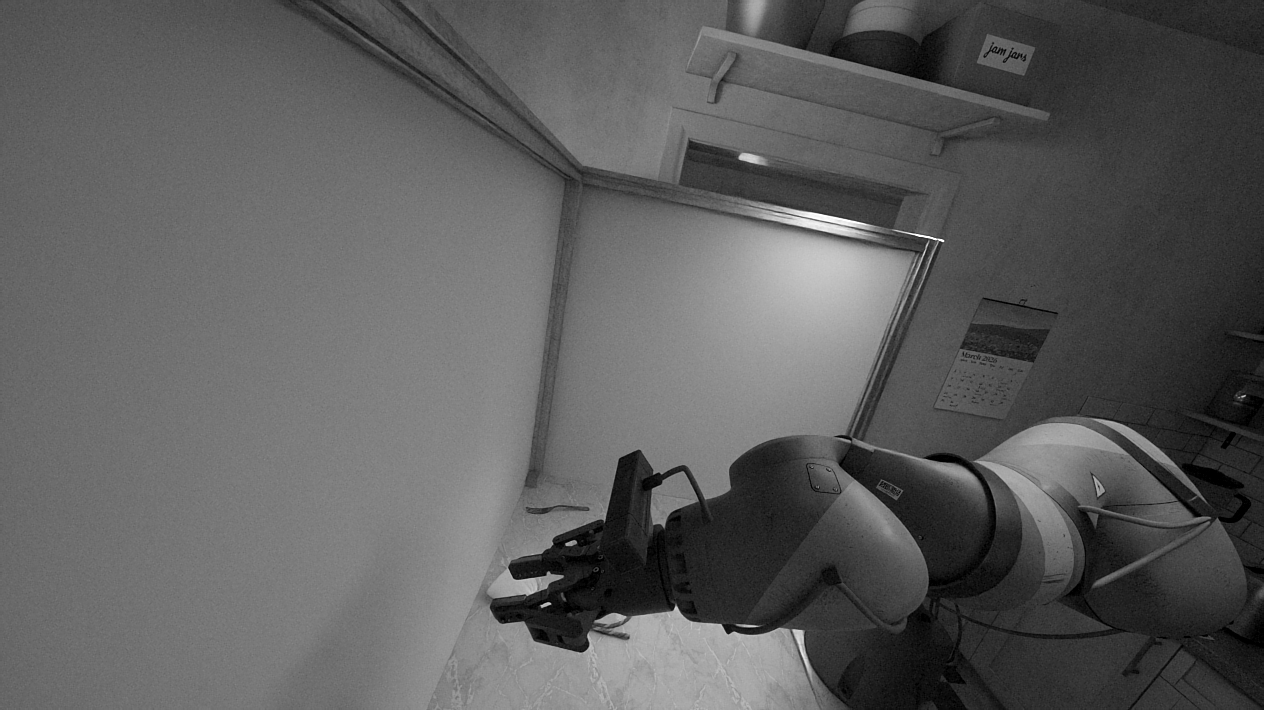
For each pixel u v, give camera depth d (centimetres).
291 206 25.3
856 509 32.2
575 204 110.6
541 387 127.2
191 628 23.6
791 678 89.4
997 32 99.0
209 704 25.8
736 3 100.1
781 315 123.4
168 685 22.8
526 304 91.0
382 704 52.5
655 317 124.0
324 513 34.0
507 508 111.9
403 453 46.1
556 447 138.1
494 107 43.5
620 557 31.3
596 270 119.9
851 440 39.5
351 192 30.3
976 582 35.2
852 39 102.3
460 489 68.6
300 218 26.2
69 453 16.7
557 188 100.8
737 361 128.1
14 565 15.6
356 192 30.9
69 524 17.1
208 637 24.9
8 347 14.4
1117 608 42.0
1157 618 39.5
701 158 248.6
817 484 33.8
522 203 74.0
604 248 118.0
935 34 110.8
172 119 18.2
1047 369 153.1
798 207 259.2
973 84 102.4
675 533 36.2
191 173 19.4
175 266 19.4
